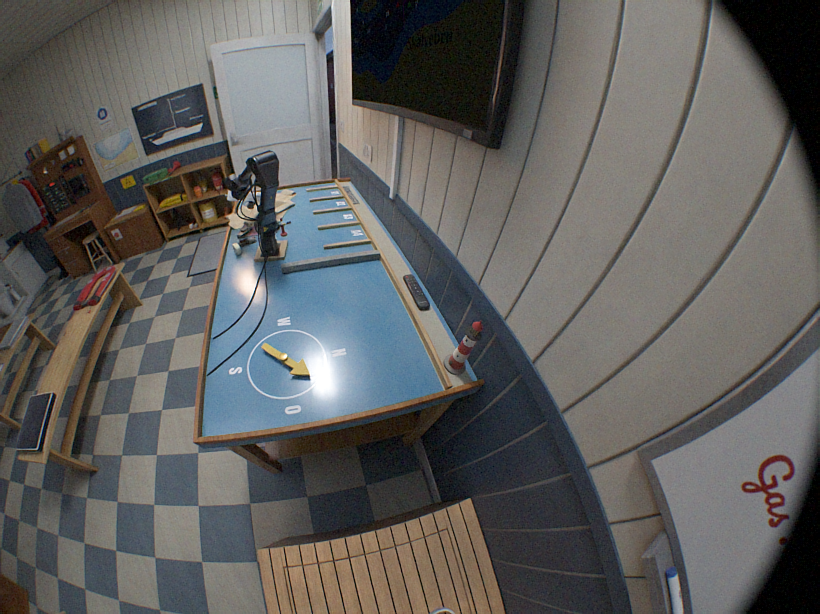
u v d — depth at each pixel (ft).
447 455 2.953
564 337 1.169
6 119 2.950
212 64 5.448
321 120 7.760
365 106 2.973
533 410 1.473
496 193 1.492
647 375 0.637
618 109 0.462
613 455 0.790
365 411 1.968
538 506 1.332
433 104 1.582
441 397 2.028
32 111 3.522
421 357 2.359
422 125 2.104
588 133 0.672
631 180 0.558
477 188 1.674
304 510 3.463
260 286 3.093
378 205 4.016
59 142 5.060
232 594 2.489
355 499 3.560
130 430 4.207
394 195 3.200
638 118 0.394
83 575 2.050
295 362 2.304
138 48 4.046
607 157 0.631
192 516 3.280
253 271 3.298
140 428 4.258
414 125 2.244
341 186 4.971
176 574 2.569
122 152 6.618
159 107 5.932
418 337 2.511
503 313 1.718
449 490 2.928
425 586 1.774
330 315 2.740
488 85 0.997
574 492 1.023
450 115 1.451
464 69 1.101
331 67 21.917
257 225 3.089
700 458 0.284
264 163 2.318
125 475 3.583
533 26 0.581
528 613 1.081
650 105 0.310
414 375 2.241
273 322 2.706
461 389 2.035
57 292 7.774
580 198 0.868
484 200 1.639
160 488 3.528
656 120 0.320
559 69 0.624
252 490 3.656
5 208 4.832
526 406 1.547
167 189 8.418
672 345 0.507
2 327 5.987
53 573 1.797
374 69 2.295
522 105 0.973
